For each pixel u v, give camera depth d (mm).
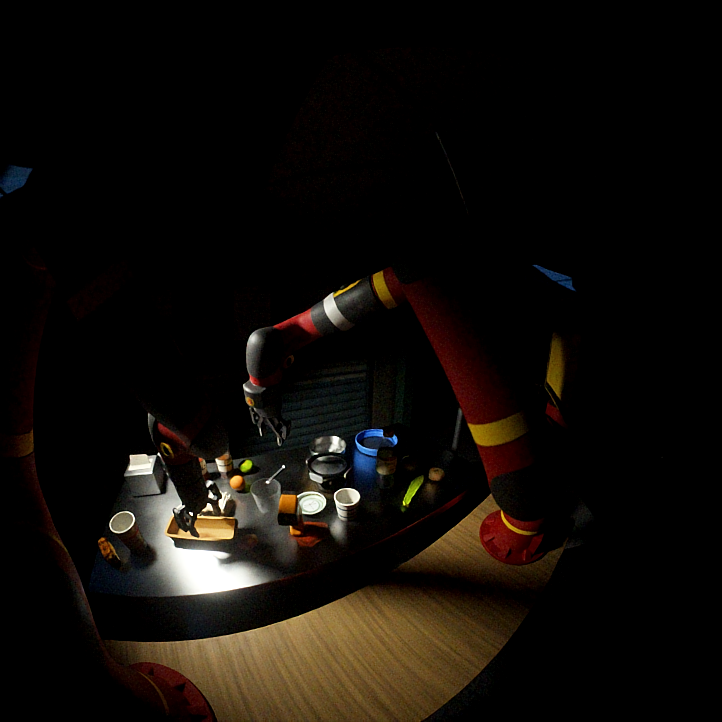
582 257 1154
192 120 903
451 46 147
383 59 261
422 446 977
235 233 1504
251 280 1655
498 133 549
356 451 941
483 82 284
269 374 514
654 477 1134
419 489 702
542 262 1483
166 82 600
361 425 2452
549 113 314
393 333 2387
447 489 691
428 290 277
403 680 143
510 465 237
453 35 133
